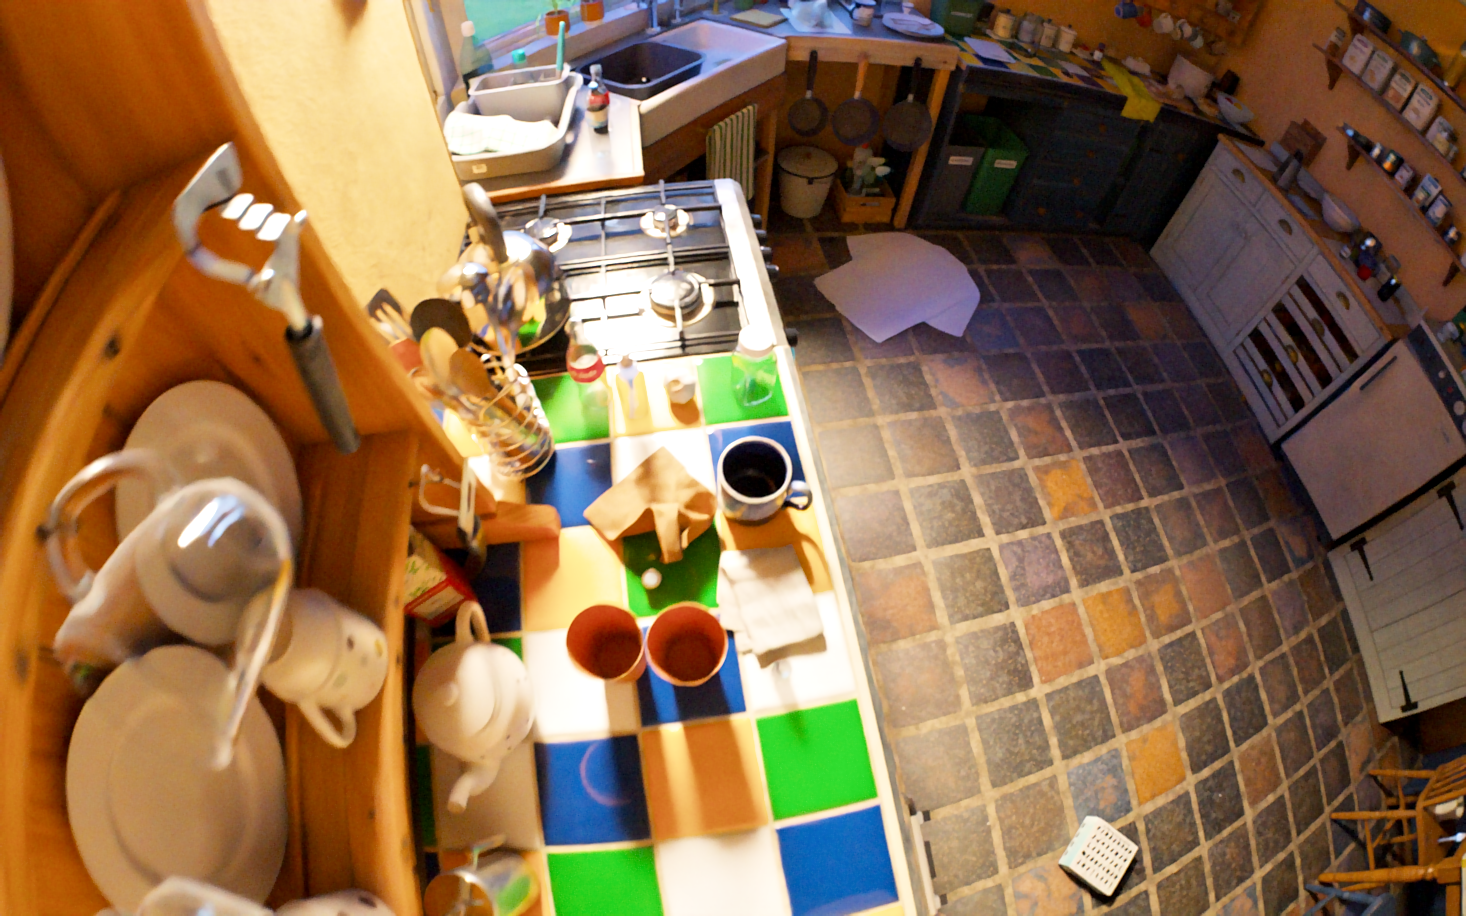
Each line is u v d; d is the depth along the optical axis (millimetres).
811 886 524
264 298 229
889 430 1954
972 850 1257
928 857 948
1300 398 2064
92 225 168
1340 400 1513
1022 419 2008
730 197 1124
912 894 516
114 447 227
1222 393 2167
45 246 154
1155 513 1822
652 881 520
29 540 94
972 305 2301
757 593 688
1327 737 1306
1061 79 1821
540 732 602
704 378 876
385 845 301
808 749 609
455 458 548
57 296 148
